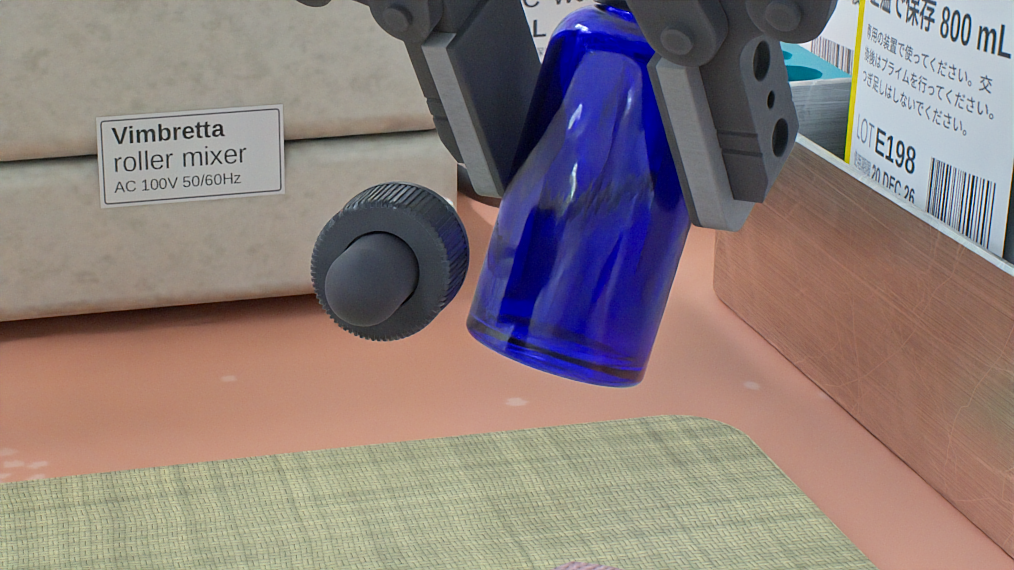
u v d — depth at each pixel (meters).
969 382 0.394
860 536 0.396
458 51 0.319
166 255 0.505
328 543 0.394
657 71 0.295
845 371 0.450
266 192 0.505
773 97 0.303
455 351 0.495
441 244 0.303
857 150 0.477
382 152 0.509
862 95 0.473
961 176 0.428
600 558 0.385
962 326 0.395
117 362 0.494
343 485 0.419
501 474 0.422
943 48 0.431
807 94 0.518
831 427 0.446
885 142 0.459
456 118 0.330
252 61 0.495
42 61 0.485
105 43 0.486
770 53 0.300
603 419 0.453
